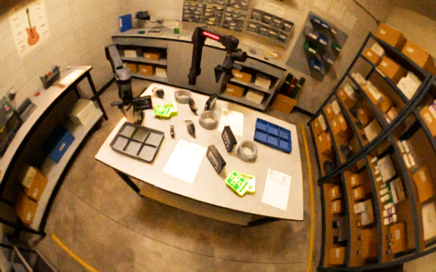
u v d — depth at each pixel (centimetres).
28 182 62.8
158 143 70.7
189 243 115.2
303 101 247.7
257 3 144.2
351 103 158.5
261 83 207.6
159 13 176.3
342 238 113.1
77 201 107.4
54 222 81.8
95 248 87.1
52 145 112.0
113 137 67.2
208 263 106.1
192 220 129.1
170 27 195.7
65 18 73.6
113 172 138.8
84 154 140.3
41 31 51.6
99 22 130.0
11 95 42.9
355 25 109.3
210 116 90.4
